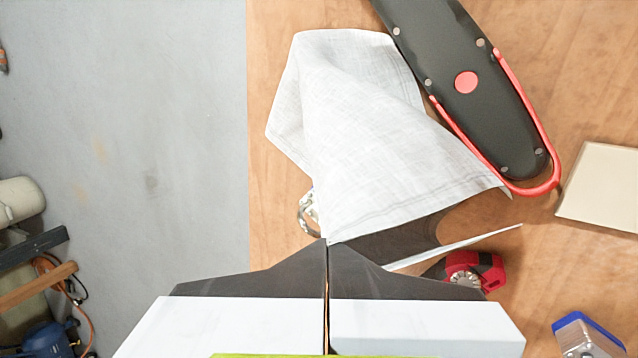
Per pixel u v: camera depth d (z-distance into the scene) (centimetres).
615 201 21.0
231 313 6.7
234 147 132.3
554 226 23.7
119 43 134.6
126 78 140.4
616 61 19.1
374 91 20.1
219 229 154.0
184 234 165.2
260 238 35.3
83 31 139.6
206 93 127.5
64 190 192.0
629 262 22.7
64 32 144.1
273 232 34.3
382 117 18.5
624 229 21.3
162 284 190.1
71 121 165.5
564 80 20.3
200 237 161.4
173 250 173.7
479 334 6.2
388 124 18.2
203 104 130.1
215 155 137.7
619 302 24.0
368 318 6.6
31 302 253.1
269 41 26.6
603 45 19.0
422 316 6.7
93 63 144.5
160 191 159.8
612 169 20.4
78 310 247.2
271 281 8.3
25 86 169.0
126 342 6.0
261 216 34.1
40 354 227.1
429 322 6.5
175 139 143.0
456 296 7.6
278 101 27.4
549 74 20.5
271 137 28.8
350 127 18.4
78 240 207.7
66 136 171.8
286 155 30.1
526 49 20.4
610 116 20.1
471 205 25.4
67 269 214.5
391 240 20.3
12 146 195.5
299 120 27.6
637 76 19.0
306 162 28.5
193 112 133.5
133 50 133.2
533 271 25.5
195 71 125.6
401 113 18.9
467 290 7.9
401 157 16.5
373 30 23.3
